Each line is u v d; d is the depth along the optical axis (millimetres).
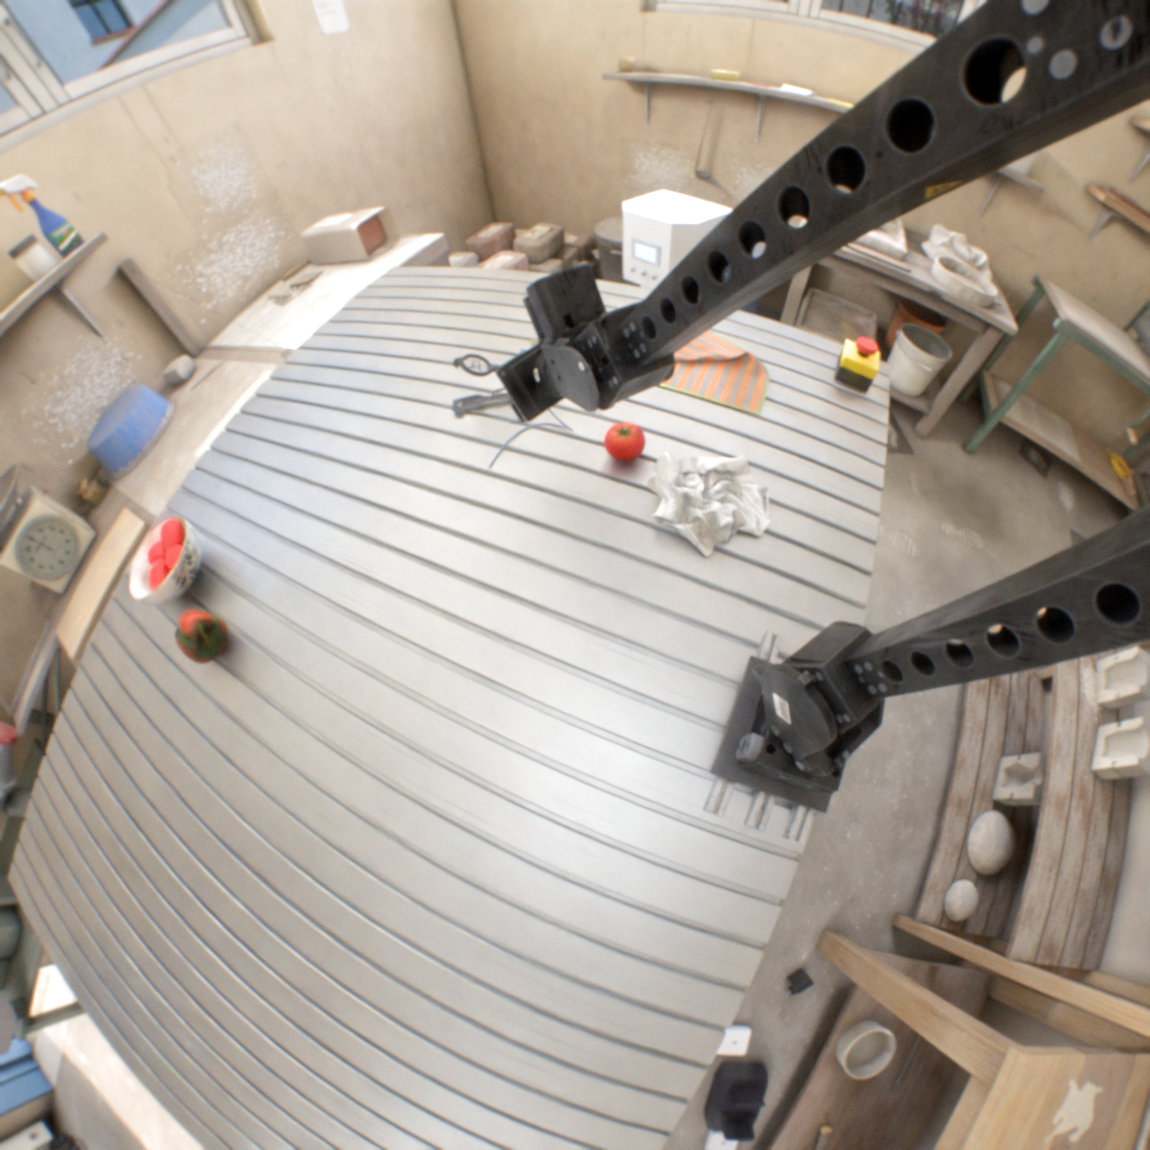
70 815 391
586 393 307
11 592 633
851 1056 788
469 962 381
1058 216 913
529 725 475
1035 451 1819
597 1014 363
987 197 1032
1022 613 128
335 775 450
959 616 162
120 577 674
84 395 694
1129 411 1379
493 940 401
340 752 471
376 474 620
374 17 677
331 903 395
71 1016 505
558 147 1557
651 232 1228
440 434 629
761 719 422
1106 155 604
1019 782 1055
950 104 50
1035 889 668
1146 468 1472
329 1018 341
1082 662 858
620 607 524
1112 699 762
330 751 460
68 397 646
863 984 790
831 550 552
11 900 463
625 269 1441
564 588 533
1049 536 1612
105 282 591
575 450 610
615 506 574
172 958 338
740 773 431
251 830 419
